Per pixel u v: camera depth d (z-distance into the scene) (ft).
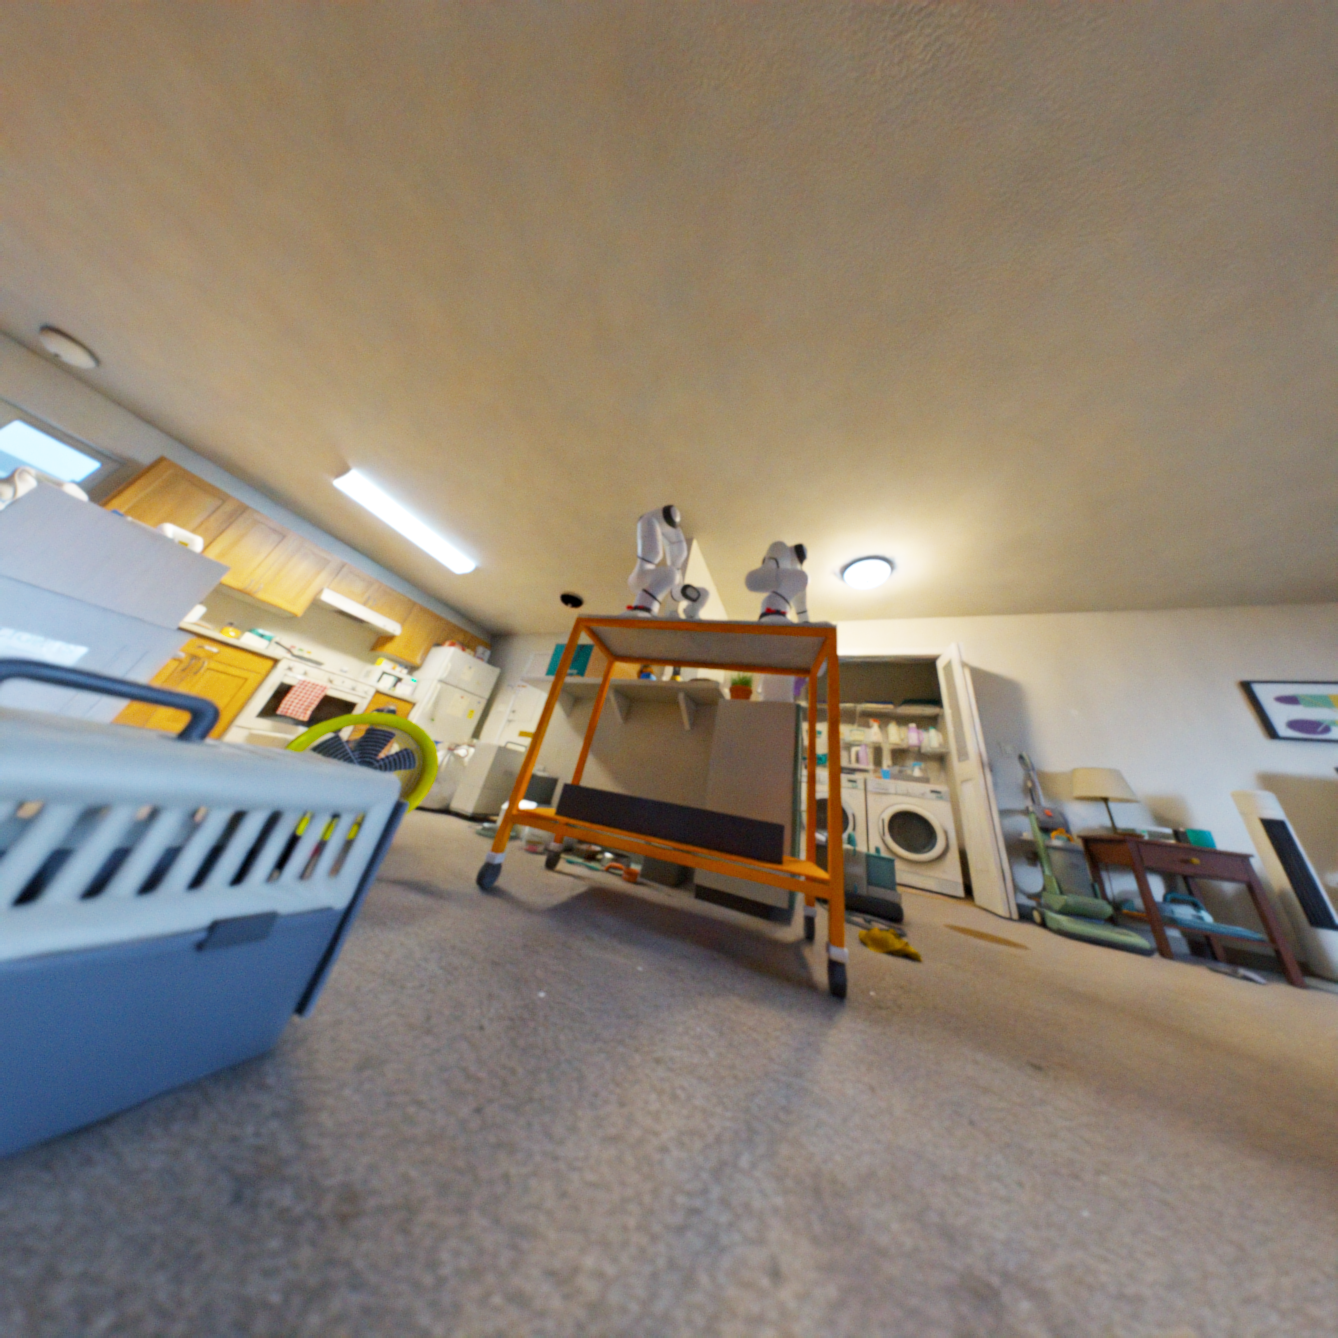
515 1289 0.674
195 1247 0.636
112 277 5.566
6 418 7.052
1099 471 5.774
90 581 3.503
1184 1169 1.266
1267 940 5.003
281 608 10.082
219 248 4.998
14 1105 0.682
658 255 4.358
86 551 3.488
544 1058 1.280
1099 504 6.286
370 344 5.920
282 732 9.358
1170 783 6.939
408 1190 0.802
